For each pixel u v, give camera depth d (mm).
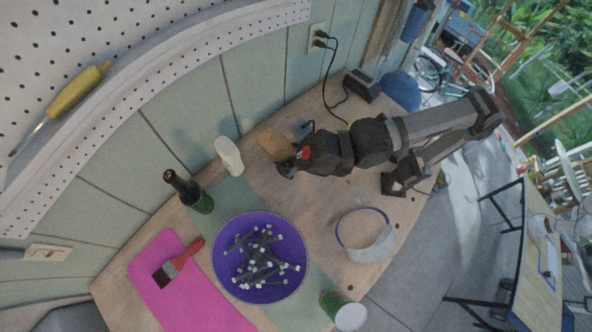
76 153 183
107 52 146
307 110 704
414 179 444
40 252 168
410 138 279
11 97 68
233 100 491
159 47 151
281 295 396
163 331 349
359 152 310
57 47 86
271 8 219
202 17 204
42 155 89
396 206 568
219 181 570
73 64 114
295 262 449
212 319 394
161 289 398
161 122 350
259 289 419
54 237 199
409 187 541
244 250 435
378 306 1149
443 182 1557
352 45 726
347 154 305
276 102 657
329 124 683
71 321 245
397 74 1165
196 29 170
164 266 424
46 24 65
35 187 129
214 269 402
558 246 588
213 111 462
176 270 428
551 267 521
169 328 356
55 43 82
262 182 580
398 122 281
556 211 1087
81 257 292
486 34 1541
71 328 230
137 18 148
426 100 2046
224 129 549
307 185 584
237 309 420
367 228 537
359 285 464
